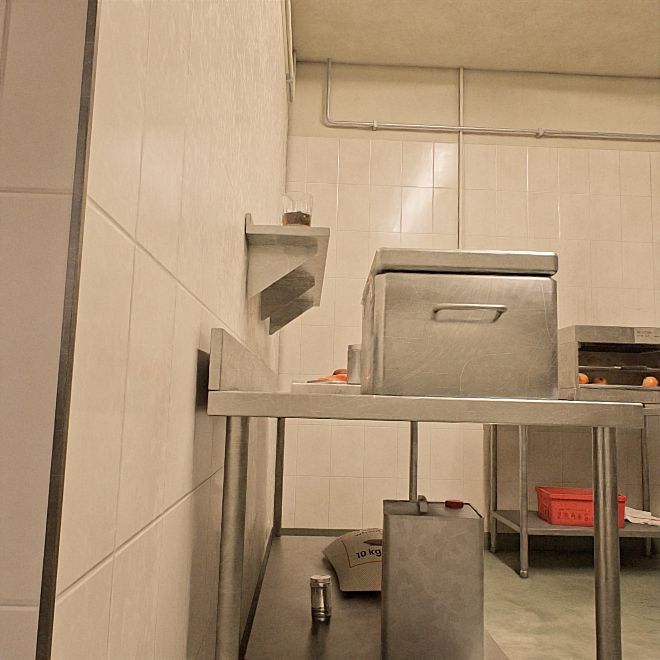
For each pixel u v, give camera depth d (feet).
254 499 7.479
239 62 4.630
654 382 11.399
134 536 2.167
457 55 12.781
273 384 8.397
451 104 13.197
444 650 4.737
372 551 6.906
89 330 1.653
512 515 11.527
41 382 1.511
